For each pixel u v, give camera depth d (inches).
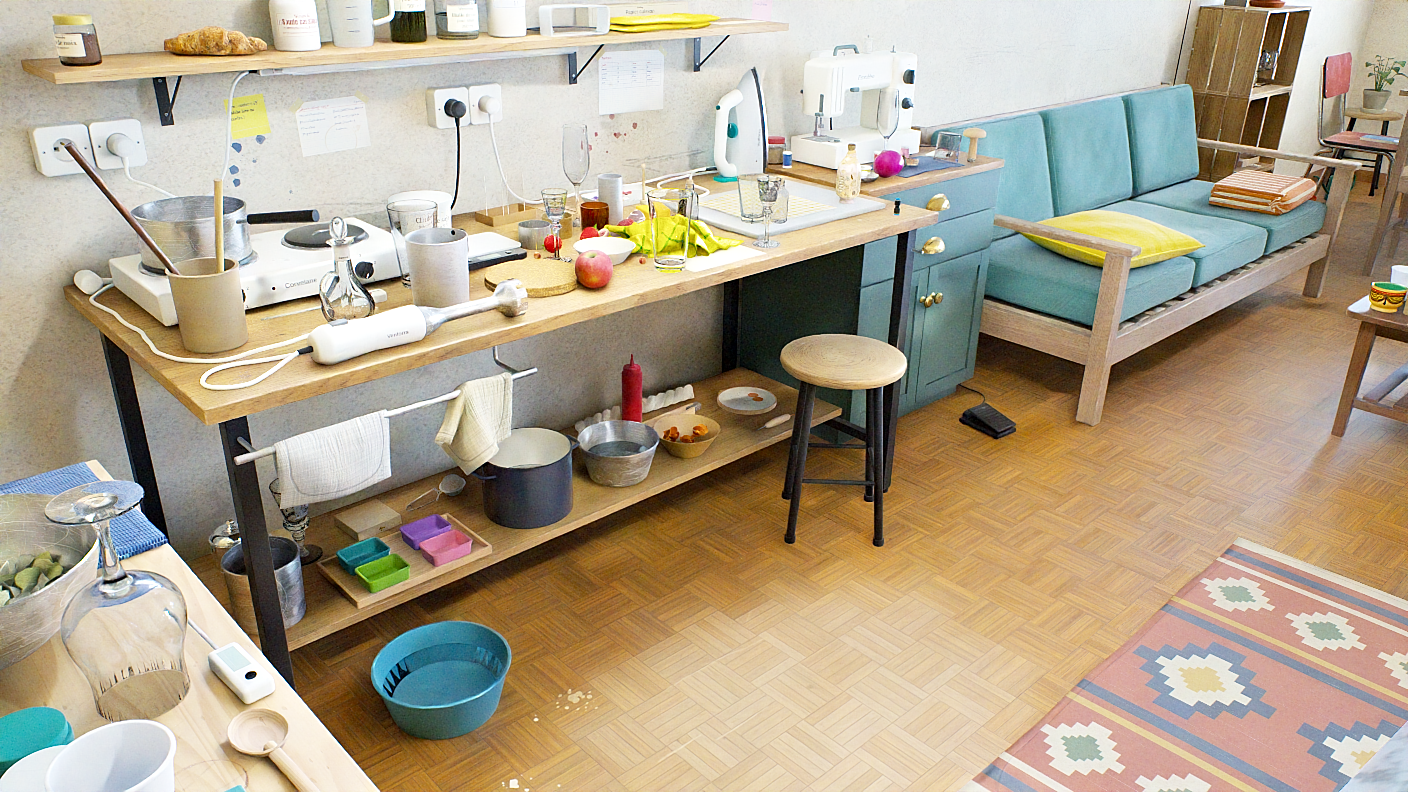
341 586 80.78
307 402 91.26
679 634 88.13
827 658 85.62
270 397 59.18
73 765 29.00
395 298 73.75
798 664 84.86
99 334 78.07
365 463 62.34
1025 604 92.97
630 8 98.59
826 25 120.79
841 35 123.04
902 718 79.32
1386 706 81.35
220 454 87.36
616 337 113.67
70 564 40.48
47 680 36.66
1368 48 246.27
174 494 85.76
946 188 115.83
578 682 82.35
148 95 75.32
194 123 77.99
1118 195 161.02
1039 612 91.93
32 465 77.75
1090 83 165.84
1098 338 122.72
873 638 88.14
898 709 80.23
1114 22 165.00
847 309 112.91
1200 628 89.78
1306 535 104.53
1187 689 82.54
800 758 75.33
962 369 130.73
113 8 72.17
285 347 65.07
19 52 69.31
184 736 34.31
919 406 130.07
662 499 108.58
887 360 97.37
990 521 105.82
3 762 31.75
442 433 65.72
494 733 77.04
